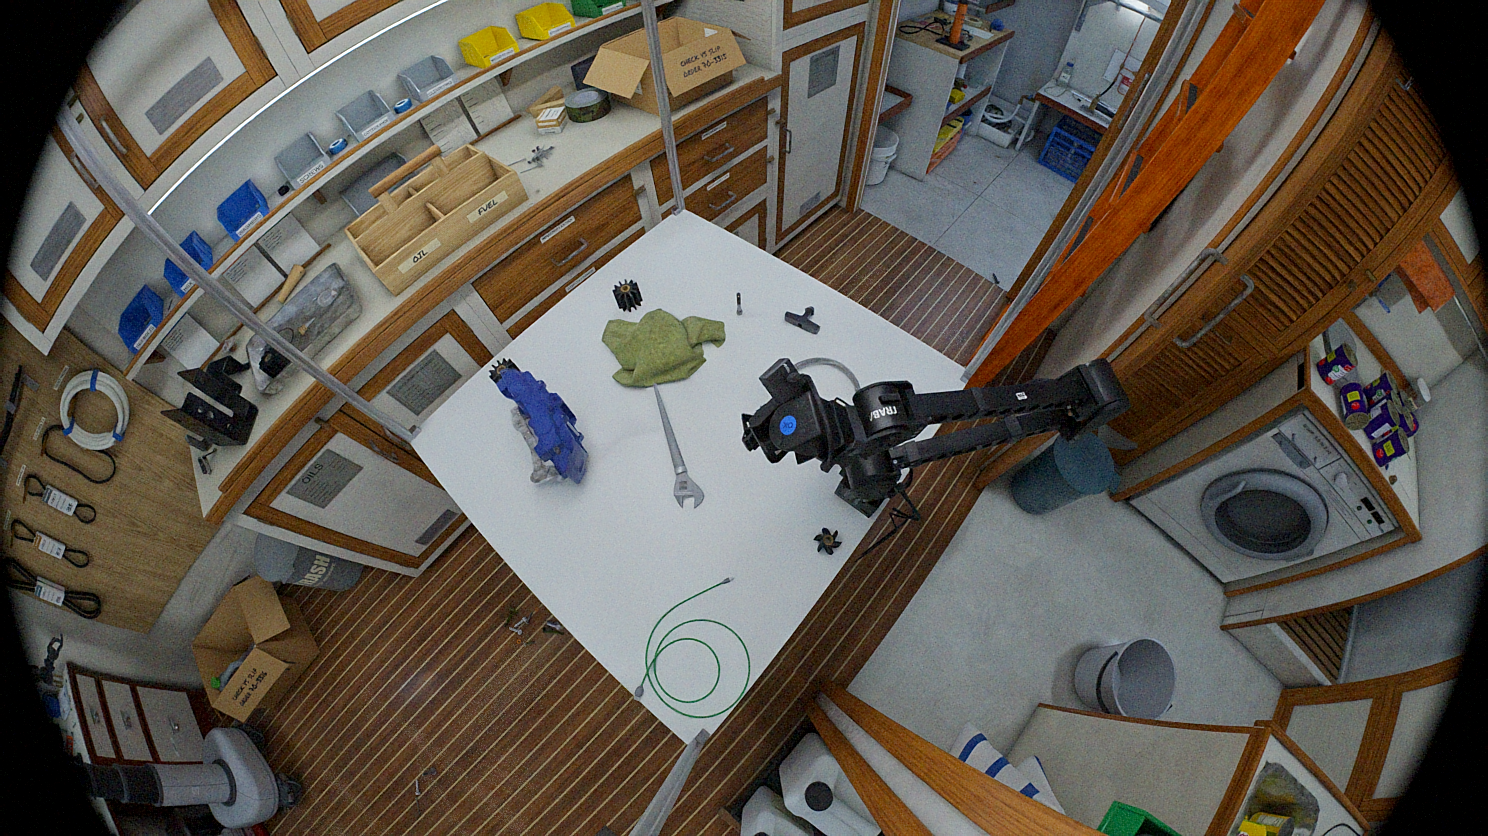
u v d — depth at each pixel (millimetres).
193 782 691
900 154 2346
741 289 1093
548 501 864
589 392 972
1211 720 1144
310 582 1259
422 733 1234
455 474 891
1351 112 244
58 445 474
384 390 952
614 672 727
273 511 829
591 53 1275
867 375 979
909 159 2332
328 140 852
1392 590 577
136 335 616
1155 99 375
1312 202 588
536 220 986
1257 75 420
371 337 821
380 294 889
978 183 2399
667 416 911
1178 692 1214
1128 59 1861
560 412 823
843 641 1383
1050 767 982
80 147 156
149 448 774
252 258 845
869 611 1421
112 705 638
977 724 1247
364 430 957
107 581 698
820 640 1386
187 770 701
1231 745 529
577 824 1135
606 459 902
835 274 2062
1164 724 737
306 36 510
